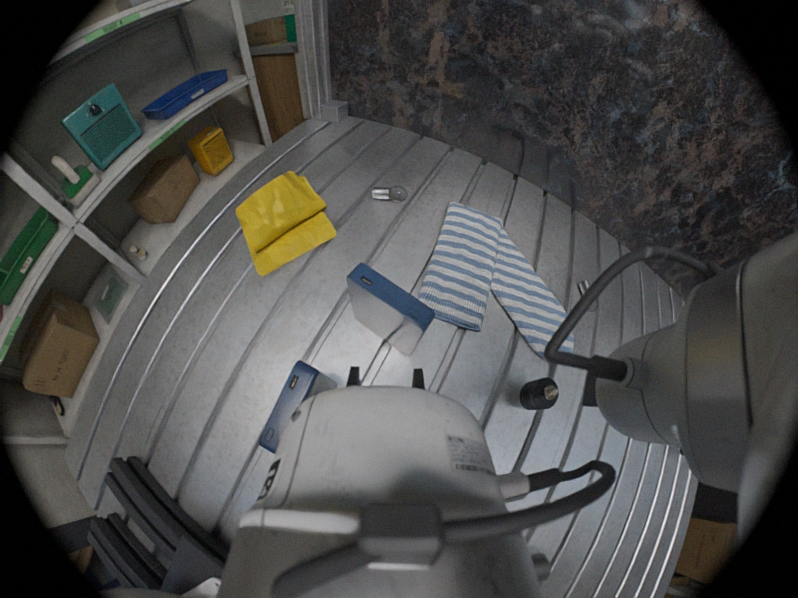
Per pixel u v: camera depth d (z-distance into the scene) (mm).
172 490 153
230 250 280
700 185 176
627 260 60
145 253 627
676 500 164
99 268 584
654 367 55
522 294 280
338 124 408
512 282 285
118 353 203
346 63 316
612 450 211
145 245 657
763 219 115
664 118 156
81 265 490
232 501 174
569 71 193
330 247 291
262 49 620
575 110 234
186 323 236
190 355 222
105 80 269
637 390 61
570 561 150
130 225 679
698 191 184
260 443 127
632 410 63
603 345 270
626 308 299
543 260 313
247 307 253
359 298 198
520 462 214
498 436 221
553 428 225
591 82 187
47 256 230
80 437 137
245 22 567
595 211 347
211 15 422
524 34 180
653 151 201
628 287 316
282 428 133
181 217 718
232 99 837
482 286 278
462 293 273
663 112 151
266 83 806
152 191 569
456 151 394
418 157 375
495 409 233
